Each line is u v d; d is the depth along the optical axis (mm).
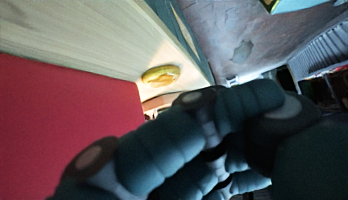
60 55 101
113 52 130
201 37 1416
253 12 1097
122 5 78
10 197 55
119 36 110
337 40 1637
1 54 67
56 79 103
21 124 67
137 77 218
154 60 176
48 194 67
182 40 372
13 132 62
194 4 904
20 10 52
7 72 67
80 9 67
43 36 72
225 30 1368
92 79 147
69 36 85
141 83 254
